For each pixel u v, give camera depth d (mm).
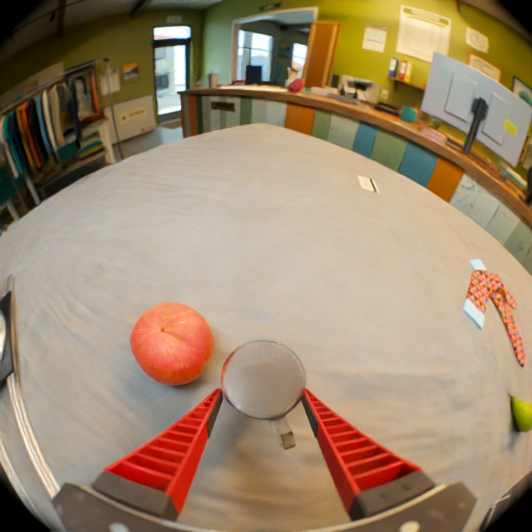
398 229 415
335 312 273
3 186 1539
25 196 1528
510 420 112
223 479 131
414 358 226
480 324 248
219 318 258
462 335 244
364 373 217
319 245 359
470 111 483
